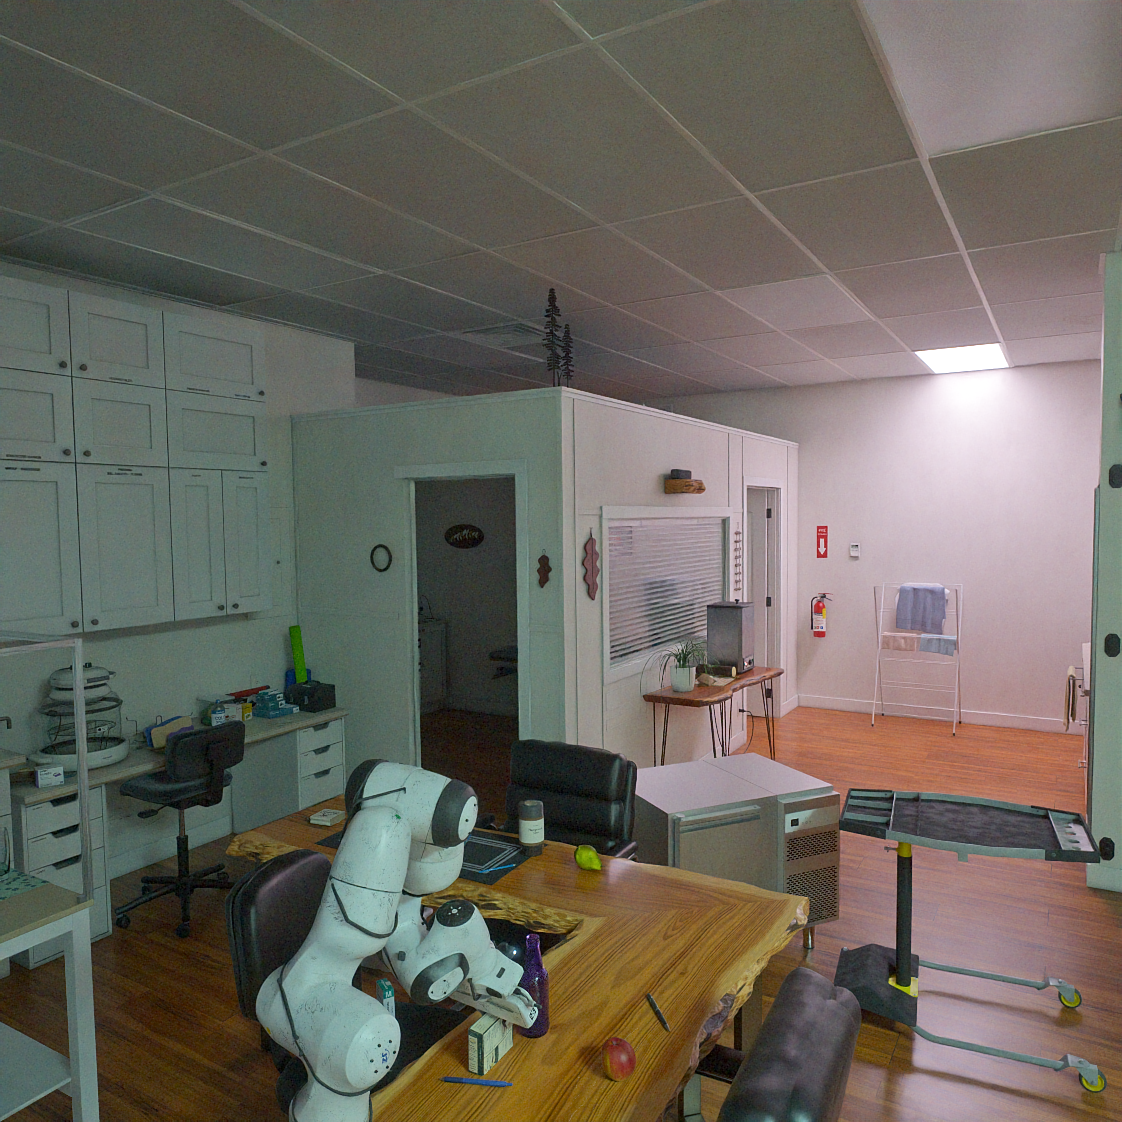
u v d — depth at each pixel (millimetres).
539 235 3635
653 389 8107
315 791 4793
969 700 7364
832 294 4646
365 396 7279
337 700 5265
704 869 3250
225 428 4469
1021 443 7049
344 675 5221
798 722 7495
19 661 3979
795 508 7975
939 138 2719
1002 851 2743
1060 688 7004
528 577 4476
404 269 4105
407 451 4860
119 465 3999
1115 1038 2949
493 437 4546
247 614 5074
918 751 6536
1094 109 2532
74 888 3637
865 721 7500
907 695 7624
